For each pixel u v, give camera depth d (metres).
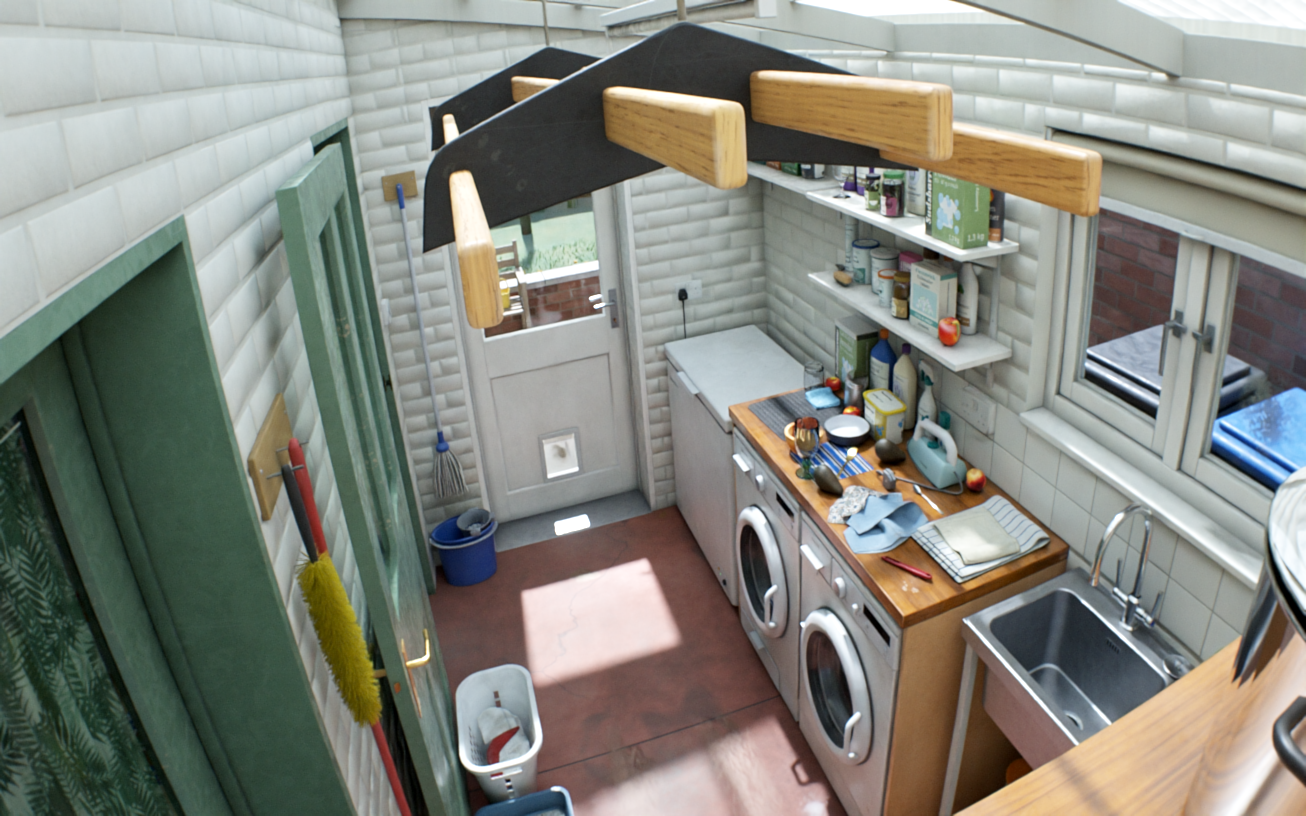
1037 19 1.227
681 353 3.703
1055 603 1.894
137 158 0.825
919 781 2.107
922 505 2.257
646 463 4.124
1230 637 1.421
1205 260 1.460
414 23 3.102
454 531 3.851
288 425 1.390
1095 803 0.366
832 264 3.200
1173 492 1.650
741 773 2.619
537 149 0.442
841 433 2.691
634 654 3.228
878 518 2.168
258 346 1.300
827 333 3.351
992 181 0.395
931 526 2.123
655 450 4.083
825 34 2.376
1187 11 2.545
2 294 0.507
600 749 2.786
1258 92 1.177
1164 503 1.619
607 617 3.459
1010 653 1.894
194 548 1.113
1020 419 2.102
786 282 3.701
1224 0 1.205
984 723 2.116
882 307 2.526
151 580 1.093
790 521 2.533
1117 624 1.722
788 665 2.768
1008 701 1.745
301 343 1.655
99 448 1.008
